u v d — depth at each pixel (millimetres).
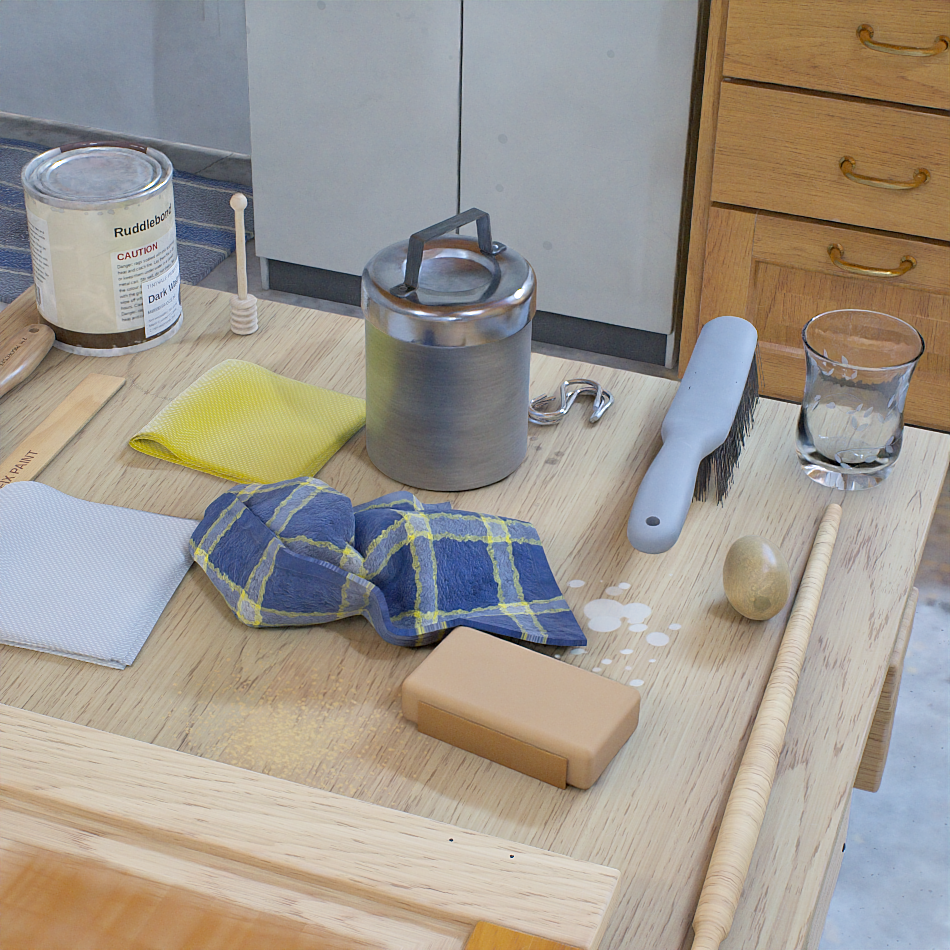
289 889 973
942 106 2324
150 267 1439
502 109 2736
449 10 2687
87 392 1409
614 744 1088
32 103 3545
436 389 1273
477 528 1226
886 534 1288
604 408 1397
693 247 2554
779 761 1102
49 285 1442
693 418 1285
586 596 1226
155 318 1463
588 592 1229
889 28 2297
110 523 1270
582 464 1351
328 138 2857
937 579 2463
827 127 2386
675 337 2855
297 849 984
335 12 2748
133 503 1301
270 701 1136
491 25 2677
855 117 2367
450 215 2853
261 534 1189
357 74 2786
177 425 1356
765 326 2560
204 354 1465
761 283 2533
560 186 2767
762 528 1291
